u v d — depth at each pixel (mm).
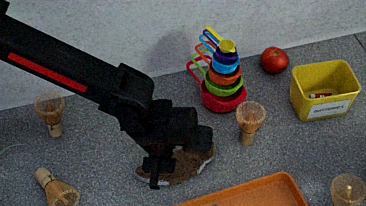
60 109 1193
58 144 1214
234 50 1145
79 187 1150
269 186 1158
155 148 987
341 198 1058
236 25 1309
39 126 1243
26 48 826
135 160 1193
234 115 1273
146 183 1159
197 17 1251
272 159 1202
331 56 1394
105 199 1134
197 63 1251
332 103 1221
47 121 1191
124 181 1161
